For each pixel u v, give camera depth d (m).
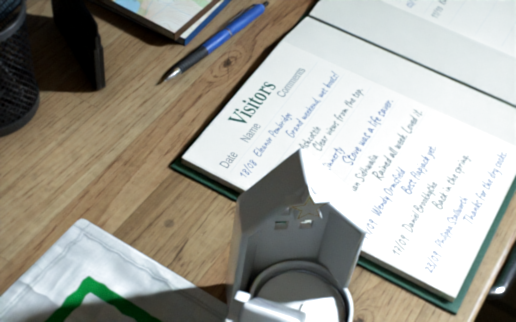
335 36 0.735
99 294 0.554
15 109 0.650
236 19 0.737
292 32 0.729
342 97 0.680
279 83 0.684
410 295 0.578
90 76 0.675
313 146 0.644
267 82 0.684
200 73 0.701
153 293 0.558
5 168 0.616
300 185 0.458
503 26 0.760
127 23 0.733
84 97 0.670
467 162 0.647
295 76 0.691
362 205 0.612
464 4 0.776
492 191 0.631
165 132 0.654
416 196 0.622
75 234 0.583
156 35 0.726
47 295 0.549
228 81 0.698
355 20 0.752
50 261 0.567
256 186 0.488
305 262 0.548
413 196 0.621
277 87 0.681
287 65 0.698
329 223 0.521
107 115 0.660
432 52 0.733
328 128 0.657
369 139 0.654
